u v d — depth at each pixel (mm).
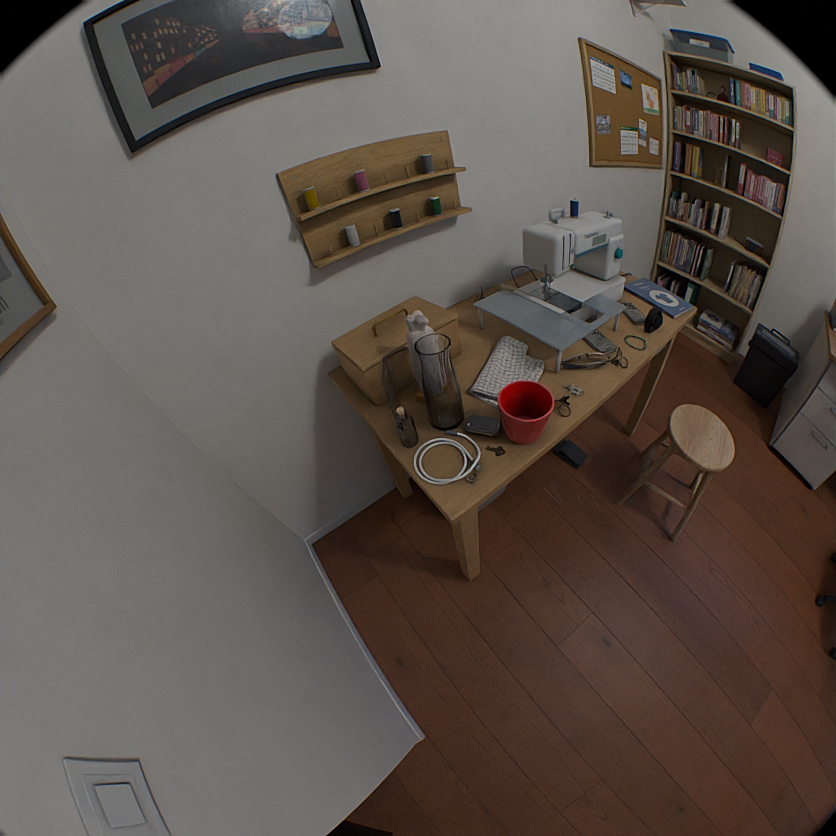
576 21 308
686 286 1603
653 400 1470
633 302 854
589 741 722
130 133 249
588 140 760
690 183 1083
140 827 77
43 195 209
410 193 678
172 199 416
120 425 475
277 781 275
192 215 465
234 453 918
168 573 408
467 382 771
